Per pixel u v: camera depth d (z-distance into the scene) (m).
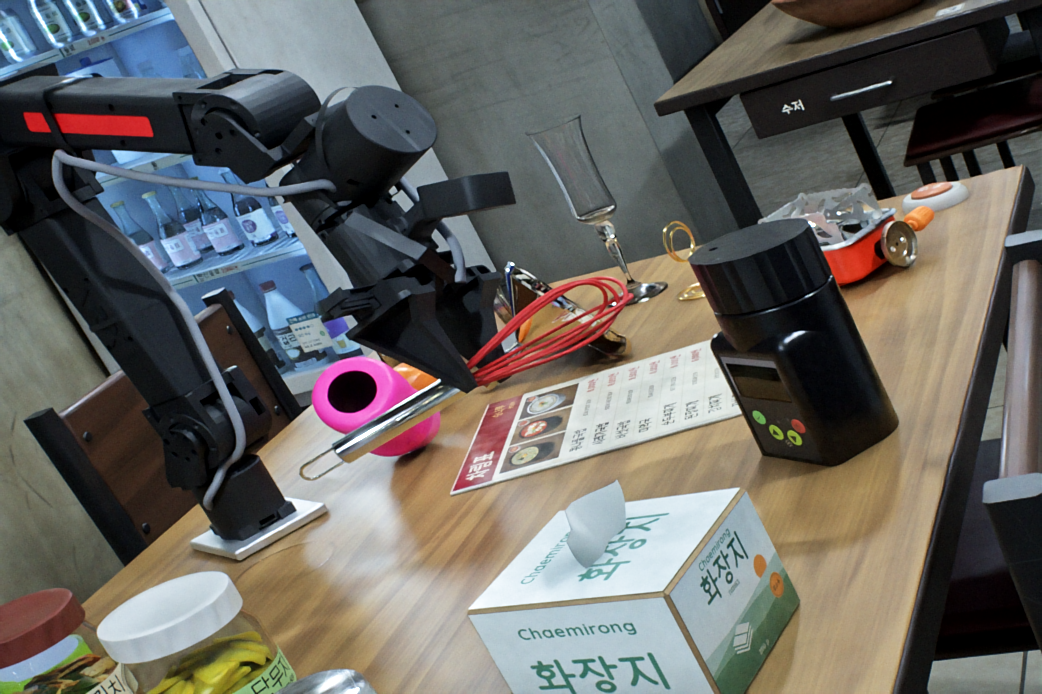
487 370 1.047
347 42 3.496
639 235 3.690
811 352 1.038
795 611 0.885
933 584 0.881
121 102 1.115
